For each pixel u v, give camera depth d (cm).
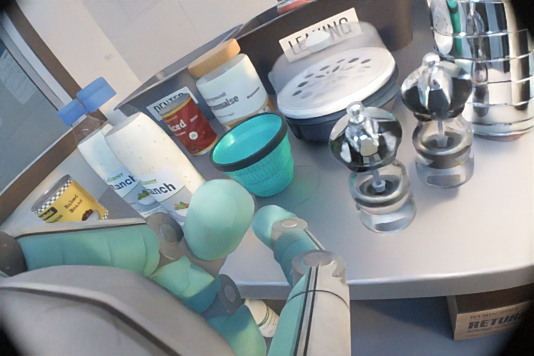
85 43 84.5
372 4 43.0
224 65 42.8
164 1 80.1
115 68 94.1
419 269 19.0
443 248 19.2
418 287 19.2
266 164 29.5
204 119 54.3
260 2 74.8
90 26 87.1
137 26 87.8
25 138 150.9
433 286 18.7
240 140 37.2
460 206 20.9
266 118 35.4
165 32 87.3
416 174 25.7
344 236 24.6
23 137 150.8
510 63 18.7
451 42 21.4
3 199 55.9
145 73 100.4
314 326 5.8
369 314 78.1
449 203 21.6
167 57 93.7
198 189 8.0
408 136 30.1
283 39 50.7
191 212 7.7
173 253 8.2
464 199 21.1
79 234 5.7
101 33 90.8
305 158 36.8
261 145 37.7
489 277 16.5
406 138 30.1
